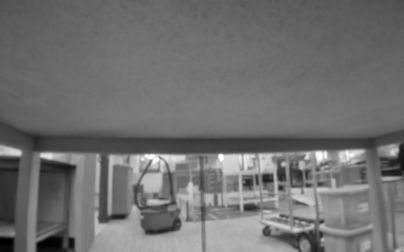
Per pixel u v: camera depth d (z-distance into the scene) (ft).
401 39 0.561
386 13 0.464
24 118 1.218
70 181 5.758
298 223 5.655
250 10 0.502
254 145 2.136
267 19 0.532
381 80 0.861
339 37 0.587
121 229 8.264
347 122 1.629
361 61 0.713
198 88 0.953
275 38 0.611
